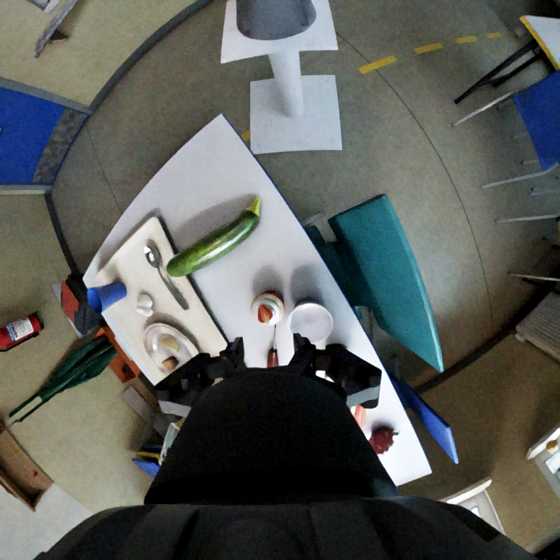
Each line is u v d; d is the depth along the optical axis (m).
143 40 0.741
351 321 0.406
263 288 0.414
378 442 0.427
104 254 0.462
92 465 0.719
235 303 0.433
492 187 0.822
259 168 0.355
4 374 0.505
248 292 0.422
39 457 0.432
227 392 0.059
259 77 0.880
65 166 1.205
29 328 0.767
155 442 1.287
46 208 1.256
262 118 0.945
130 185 1.163
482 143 0.760
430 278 1.046
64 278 1.293
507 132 0.676
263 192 0.366
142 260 0.441
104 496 0.615
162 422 1.470
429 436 0.855
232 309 0.438
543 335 0.637
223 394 0.058
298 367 0.106
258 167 0.355
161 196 0.395
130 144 1.083
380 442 0.425
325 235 1.082
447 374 1.144
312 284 0.398
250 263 0.405
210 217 0.392
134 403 1.356
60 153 1.090
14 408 0.465
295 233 0.378
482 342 1.081
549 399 0.406
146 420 1.349
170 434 1.097
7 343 0.574
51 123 0.776
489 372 0.884
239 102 0.940
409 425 0.468
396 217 0.262
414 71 0.719
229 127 0.339
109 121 1.047
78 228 1.340
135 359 0.548
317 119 0.909
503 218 0.852
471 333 1.081
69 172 1.214
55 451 0.558
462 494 0.379
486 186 0.797
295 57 0.471
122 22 0.491
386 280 0.387
